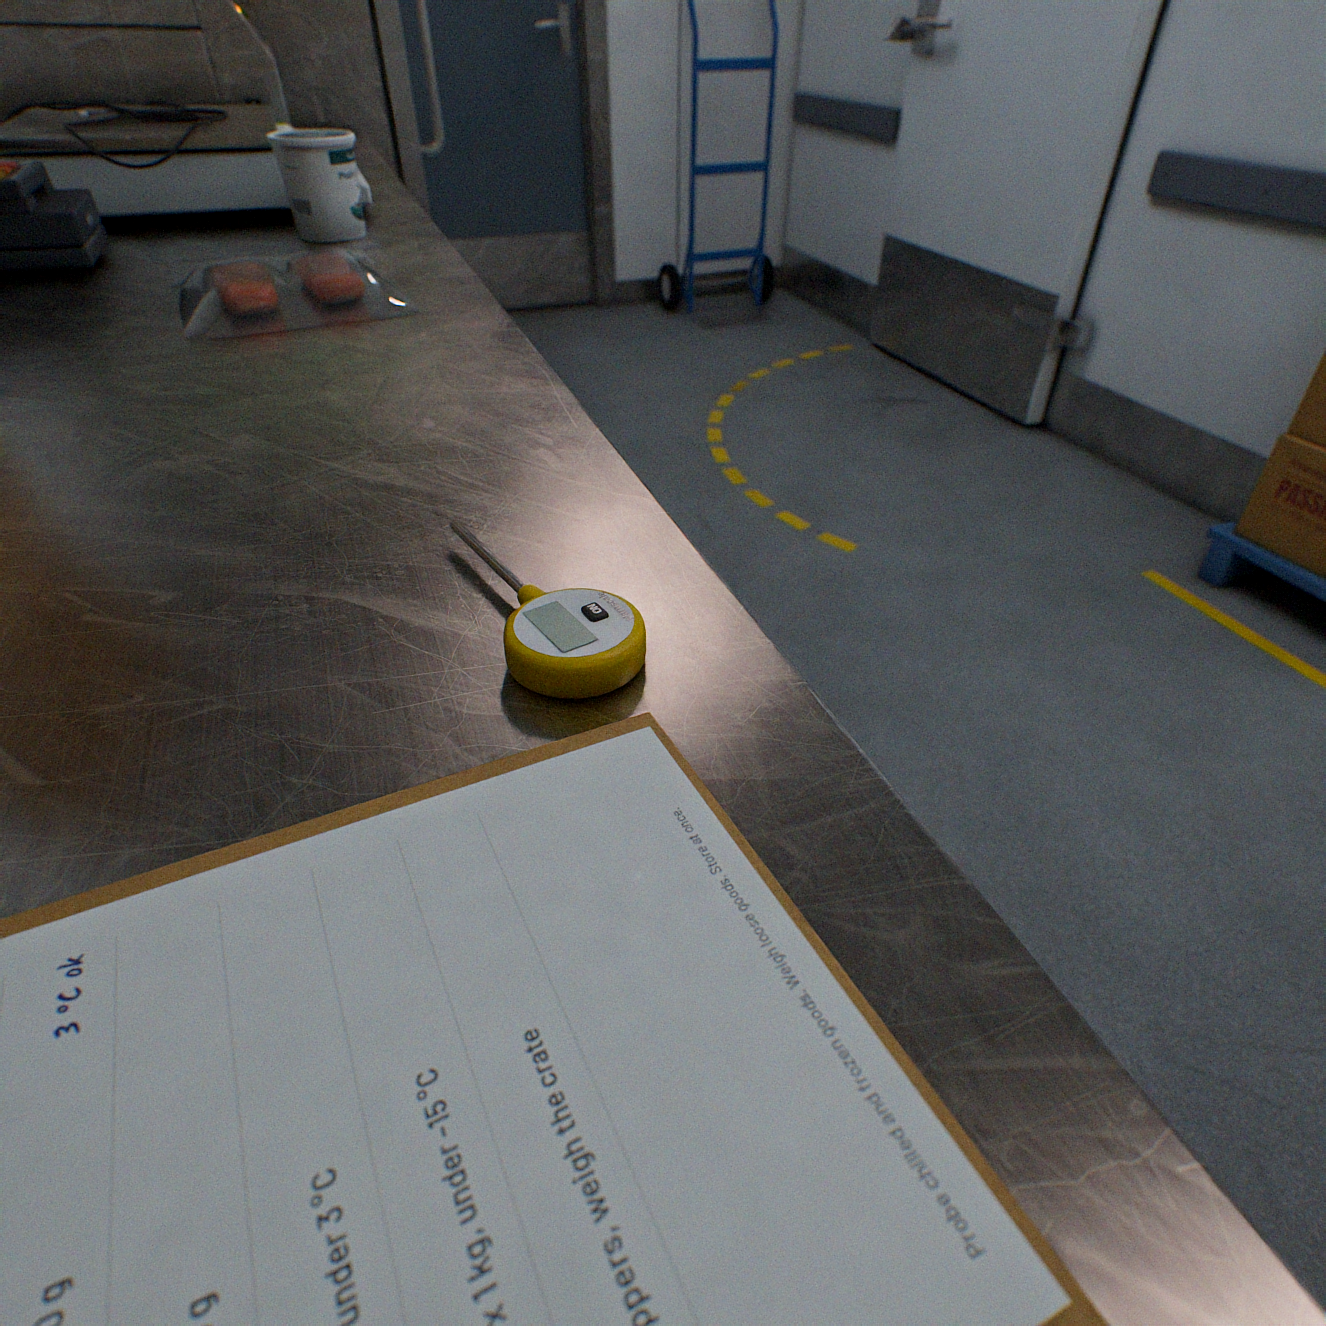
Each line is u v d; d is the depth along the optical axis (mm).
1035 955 1304
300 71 1851
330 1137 220
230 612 417
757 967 257
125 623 409
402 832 299
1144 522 2384
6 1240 204
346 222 1045
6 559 456
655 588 434
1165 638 1951
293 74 1850
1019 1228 204
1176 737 1689
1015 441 2829
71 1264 200
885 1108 225
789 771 329
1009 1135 224
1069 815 1527
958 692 1799
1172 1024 1219
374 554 461
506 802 311
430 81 1972
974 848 1467
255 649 393
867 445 2812
